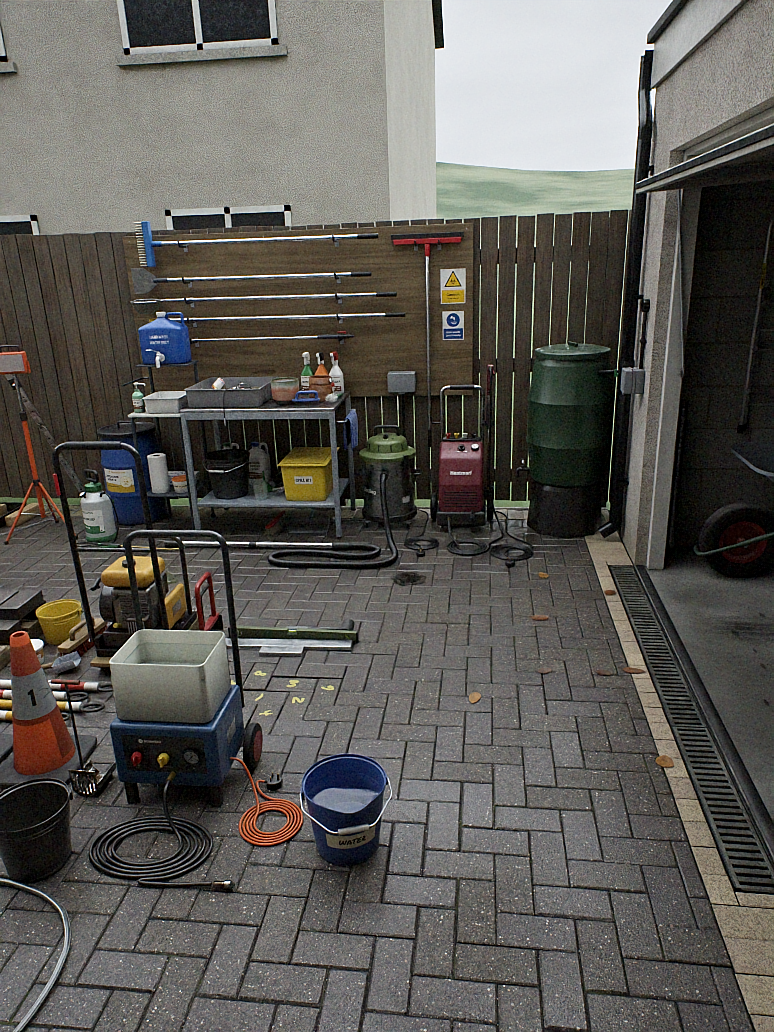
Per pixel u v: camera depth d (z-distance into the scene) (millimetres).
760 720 2728
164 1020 1742
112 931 1975
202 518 5053
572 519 4451
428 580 3978
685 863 2120
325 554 4319
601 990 1773
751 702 2834
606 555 4210
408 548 4415
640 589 3789
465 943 1905
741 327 3883
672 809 2319
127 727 2319
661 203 3542
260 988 1805
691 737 2650
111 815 2382
